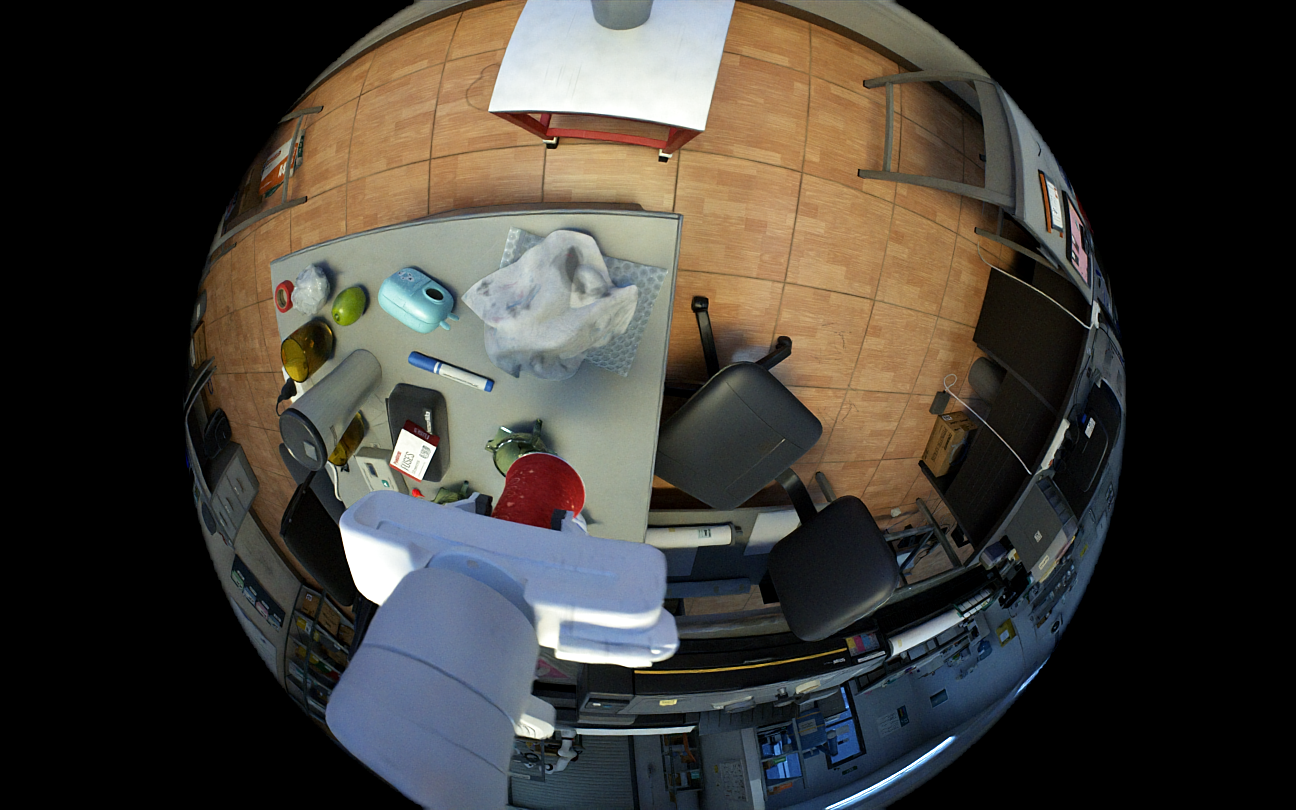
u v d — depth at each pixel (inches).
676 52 15.58
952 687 137.71
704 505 69.11
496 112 17.15
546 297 12.94
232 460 47.74
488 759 2.48
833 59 28.85
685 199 41.14
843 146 36.81
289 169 22.91
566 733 111.56
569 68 15.78
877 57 26.99
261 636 40.34
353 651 14.77
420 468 19.56
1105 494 54.70
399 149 32.15
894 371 56.35
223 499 39.34
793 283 47.65
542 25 13.27
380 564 5.72
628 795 128.72
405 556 5.72
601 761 152.97
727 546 63.28
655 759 158.99
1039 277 32.54
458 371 18.73
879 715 169.12
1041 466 32.45
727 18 13.70
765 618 41.33
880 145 36.11
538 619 6.10
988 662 115.13
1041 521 31.16
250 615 40.16
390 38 17.53
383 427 20.75
